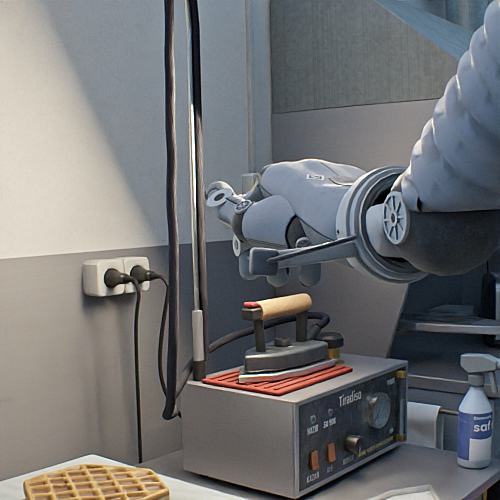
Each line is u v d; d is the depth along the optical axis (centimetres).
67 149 148.4
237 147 186.9
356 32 179.0
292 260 55.0
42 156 144.0
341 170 72.3
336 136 184.5
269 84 195.7
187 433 141.0
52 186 146.0
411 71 171.1
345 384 137.2
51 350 146.7
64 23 146.5
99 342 155.9
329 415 133.3
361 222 58.5
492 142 42.9
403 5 195.9
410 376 176.1
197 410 139.1
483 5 254.1
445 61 165.8
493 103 41.6
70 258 149.8
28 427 142.8
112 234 157.9
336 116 184.1
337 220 61.2
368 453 144.2
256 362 135.9
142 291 164.6
